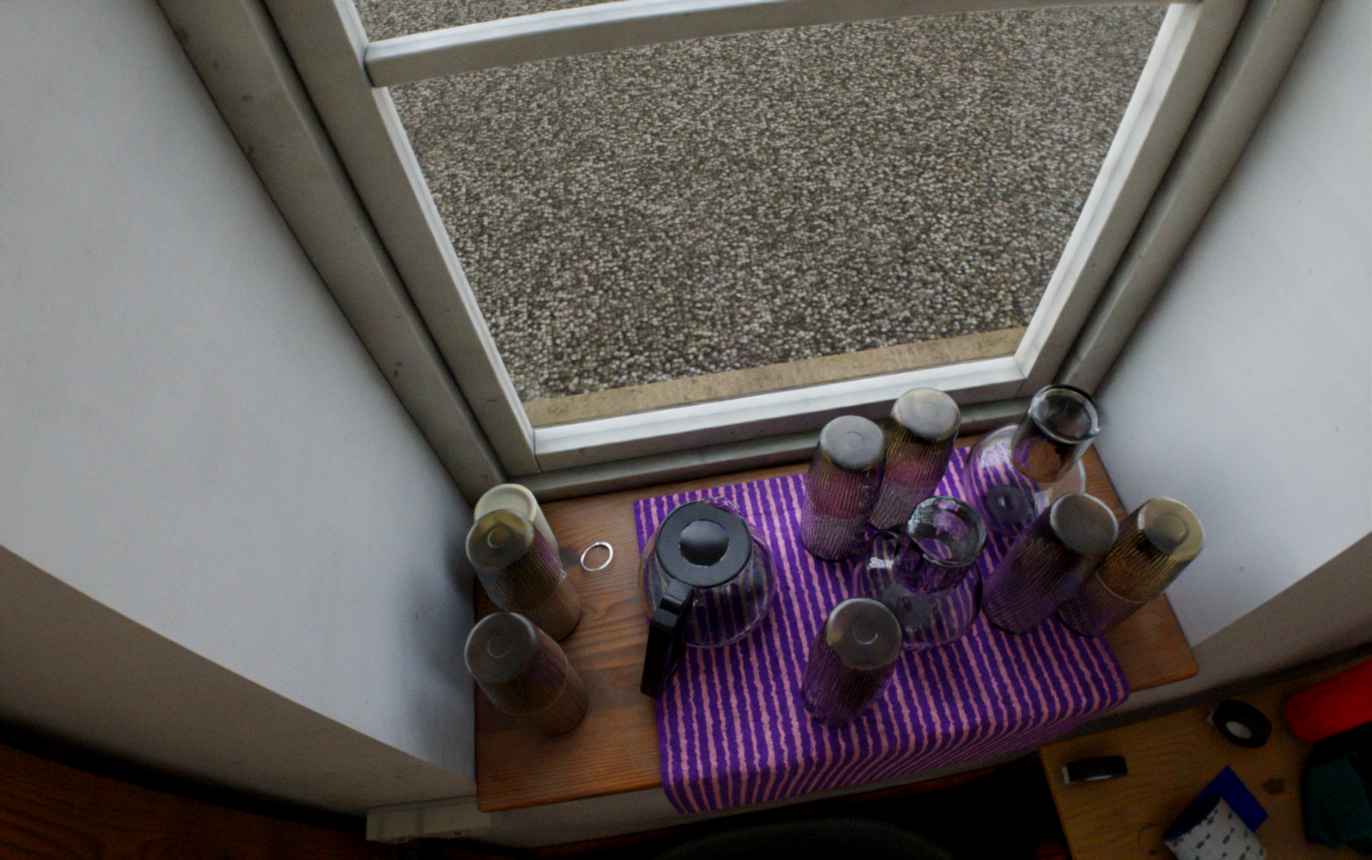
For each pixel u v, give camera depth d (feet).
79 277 0.991
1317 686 3.426
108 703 1.312
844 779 2.893
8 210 0.853
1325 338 1.784
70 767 1.411
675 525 2.473
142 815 1.599
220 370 1.351
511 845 4.532
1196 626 2.495
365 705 1.738
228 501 1.317
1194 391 2.356
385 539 2.042
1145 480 2.703
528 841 4.435
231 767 1.857
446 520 2.616
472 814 2.596
